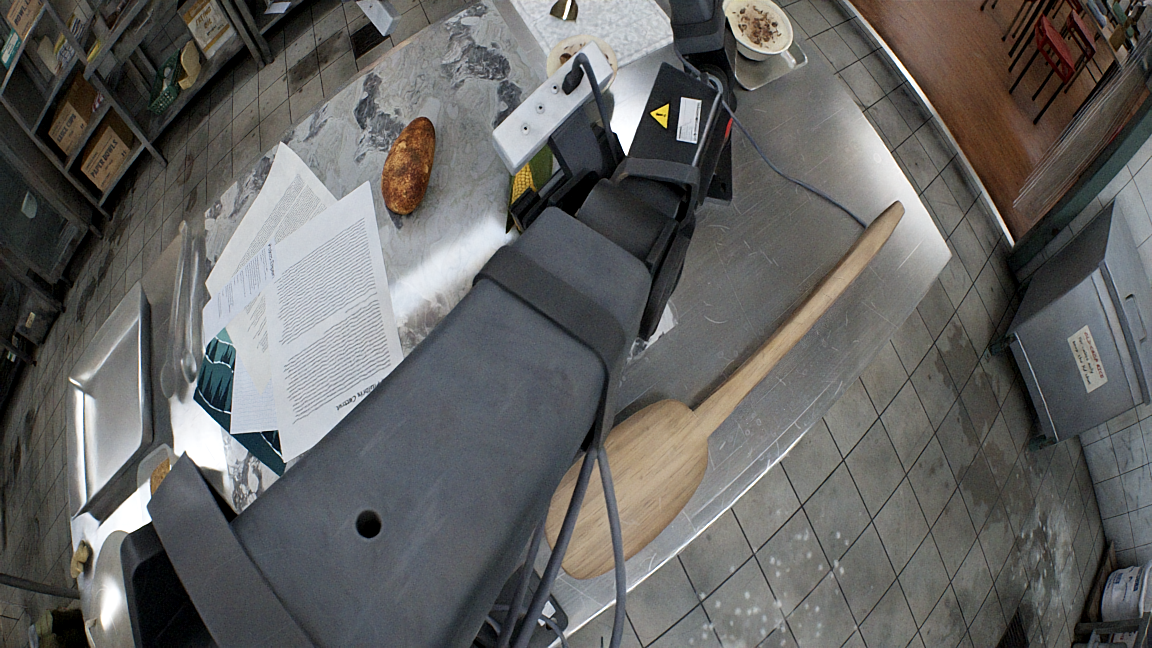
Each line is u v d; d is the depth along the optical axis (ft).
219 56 5.623
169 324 1.740
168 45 5.659
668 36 2.246
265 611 0.210
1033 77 6.214
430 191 1.981
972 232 4.925
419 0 6.401
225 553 0.218
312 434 1.645
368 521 0.331
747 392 1.613
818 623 3.648
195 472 0.237
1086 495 3.565
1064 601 3.165
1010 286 4.656
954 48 6.178
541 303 0.533
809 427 1.630
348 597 0.268
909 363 4.403
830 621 3.642
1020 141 5.539
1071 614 3.064
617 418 1.668
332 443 0.349
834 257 1.848
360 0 1.554
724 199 1.902
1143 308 2.104
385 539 0.313
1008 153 5.425
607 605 1.465
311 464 0.327
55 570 3.297
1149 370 1.894
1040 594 3.301
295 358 1.745
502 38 2.276
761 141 2.041
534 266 0.565
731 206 1.930
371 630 0.259
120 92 5.224
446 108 2.133
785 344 1.645
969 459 4.000
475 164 2.017
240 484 1.573
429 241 1.902
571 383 0.484
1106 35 3.603
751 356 1.656
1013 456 3.938
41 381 4.484
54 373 4.547
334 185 2.024
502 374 0.467
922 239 1.873
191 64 5.268
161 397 1.702
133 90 5.487
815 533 3.927
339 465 0.338
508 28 2.300
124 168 5.309
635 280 0.608
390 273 1.861
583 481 0.588
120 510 1.487
